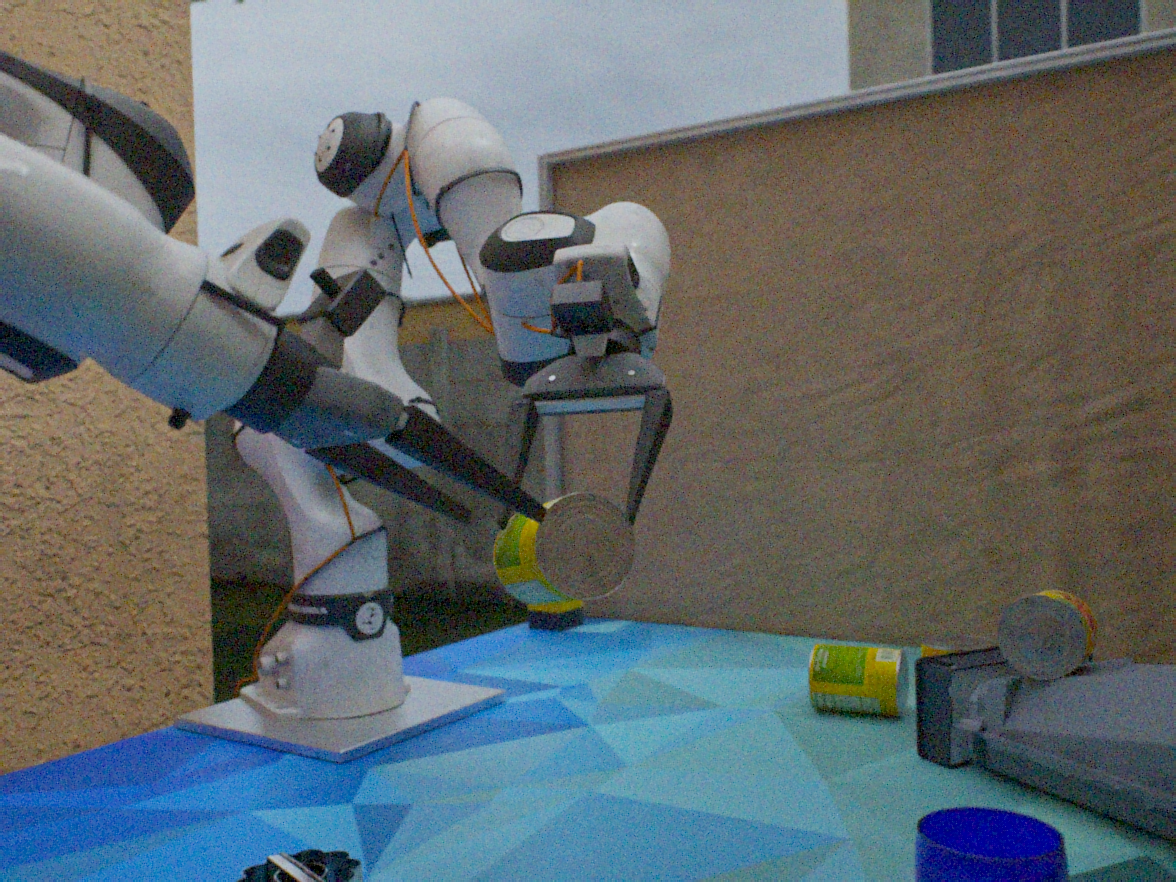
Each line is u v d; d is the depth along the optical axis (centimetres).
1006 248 151.1
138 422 160.0
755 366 171.9
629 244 98.4
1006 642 98.6
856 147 161.9
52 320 55.1
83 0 153.8
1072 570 146.9
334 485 131.0
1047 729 94.0
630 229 100.1
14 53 145.4
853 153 162.2
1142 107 141.3
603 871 83.1
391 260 134.4
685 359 179.0
